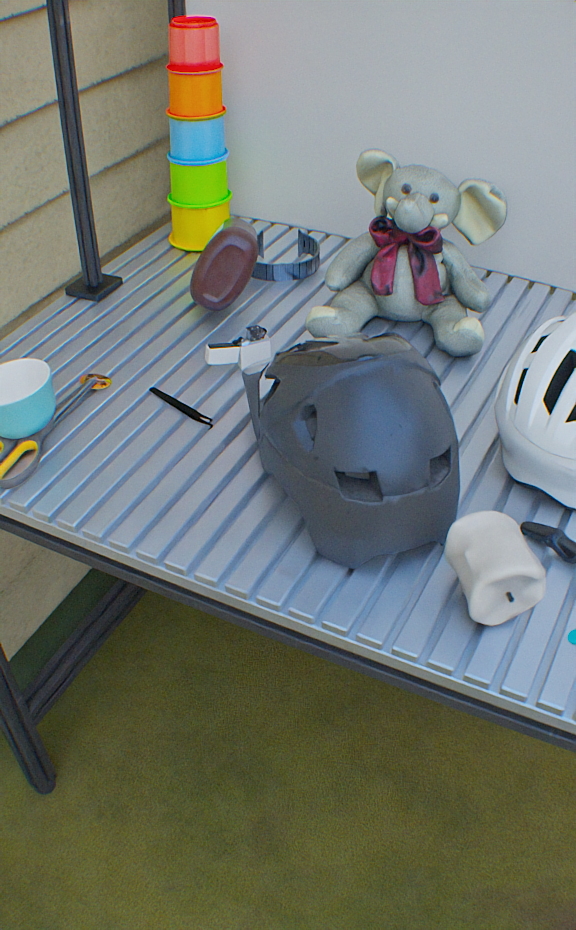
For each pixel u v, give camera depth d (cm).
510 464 88.3
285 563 80.8
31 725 137.2
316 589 78.5
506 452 88.3
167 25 134.8
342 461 74.6
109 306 115.2
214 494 88.4
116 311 114.1
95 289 116.4
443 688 77.2
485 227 109.6
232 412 97.5
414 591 79.8
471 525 74.6
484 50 102.5
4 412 86.5
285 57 114.8
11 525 91.8
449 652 73.5
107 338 109.1
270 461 82.6
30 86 112.7
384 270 106.0
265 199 132.6
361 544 77.5
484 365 105.2
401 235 105.4
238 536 83.2
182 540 82.8
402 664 74.8
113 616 151.9
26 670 163.9
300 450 76.8
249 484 88.6
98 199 137.8
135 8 126.4
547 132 106.4
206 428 96.2
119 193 142.1
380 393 74.4
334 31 109.2
